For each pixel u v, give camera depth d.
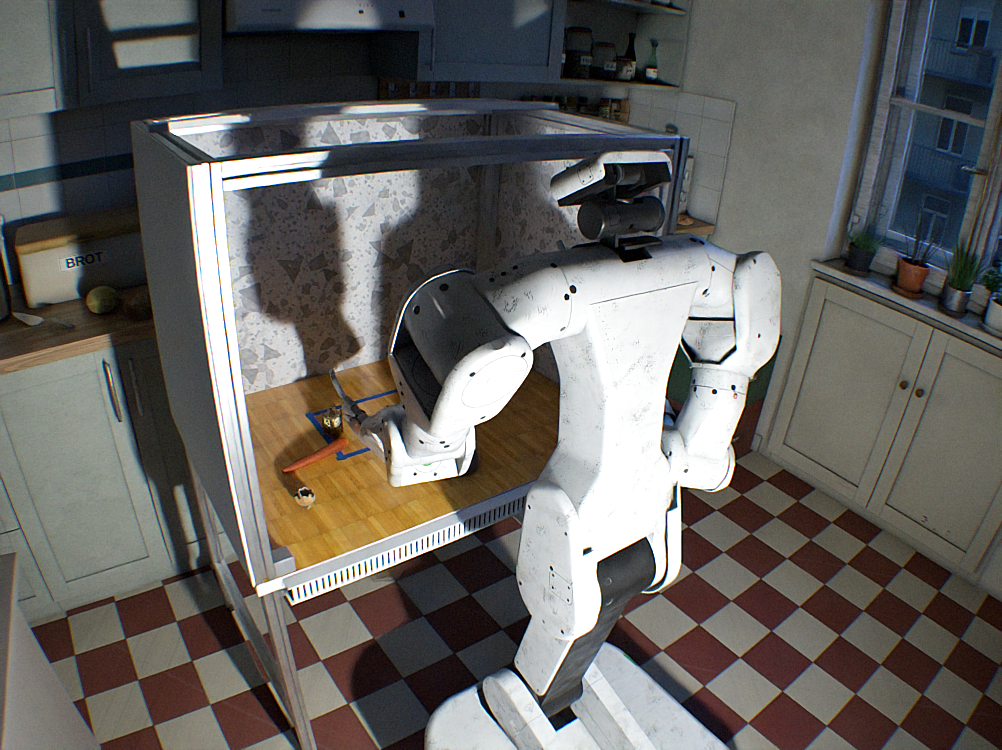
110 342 1.495
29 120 1.588
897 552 2.301
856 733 1.596
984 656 1.812
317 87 2.122
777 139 2.433
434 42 1.911
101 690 1.543
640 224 0.797
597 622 1.023
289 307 1.654
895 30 2.001
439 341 0.698
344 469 1.433
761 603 2.070
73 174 1.745
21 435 1.451
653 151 0.775
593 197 0.793
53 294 1.612
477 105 1.432
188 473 1.817
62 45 1.291
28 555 1.566
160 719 1.505
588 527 0.875
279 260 1.583
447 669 1.788
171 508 1.816
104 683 1.566
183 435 1.428
